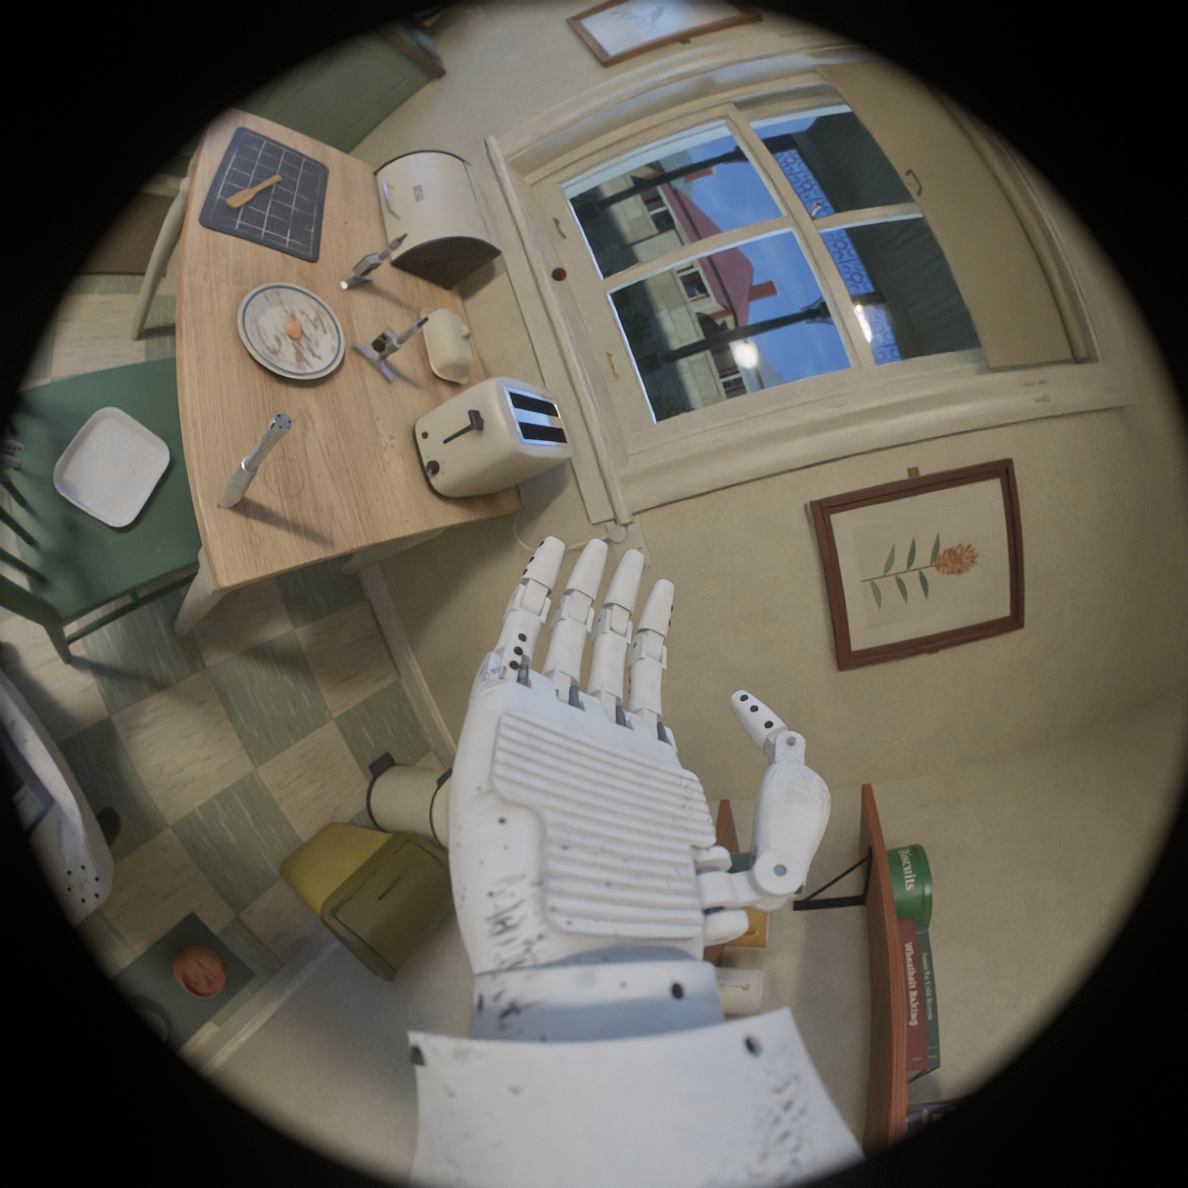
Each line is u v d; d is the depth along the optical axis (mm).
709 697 941
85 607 288
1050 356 425
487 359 878
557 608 173
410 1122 283
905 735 776
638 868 82
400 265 617
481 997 54
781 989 462
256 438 378
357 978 629
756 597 829
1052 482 488
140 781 502
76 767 361
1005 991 235
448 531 1077
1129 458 361
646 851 88
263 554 383
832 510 699
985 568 600
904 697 756
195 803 614
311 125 549
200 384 300
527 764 91
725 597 855
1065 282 321
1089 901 244
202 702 707
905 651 707
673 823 101
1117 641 469
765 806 112
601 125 591
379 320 580
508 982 52
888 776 819
